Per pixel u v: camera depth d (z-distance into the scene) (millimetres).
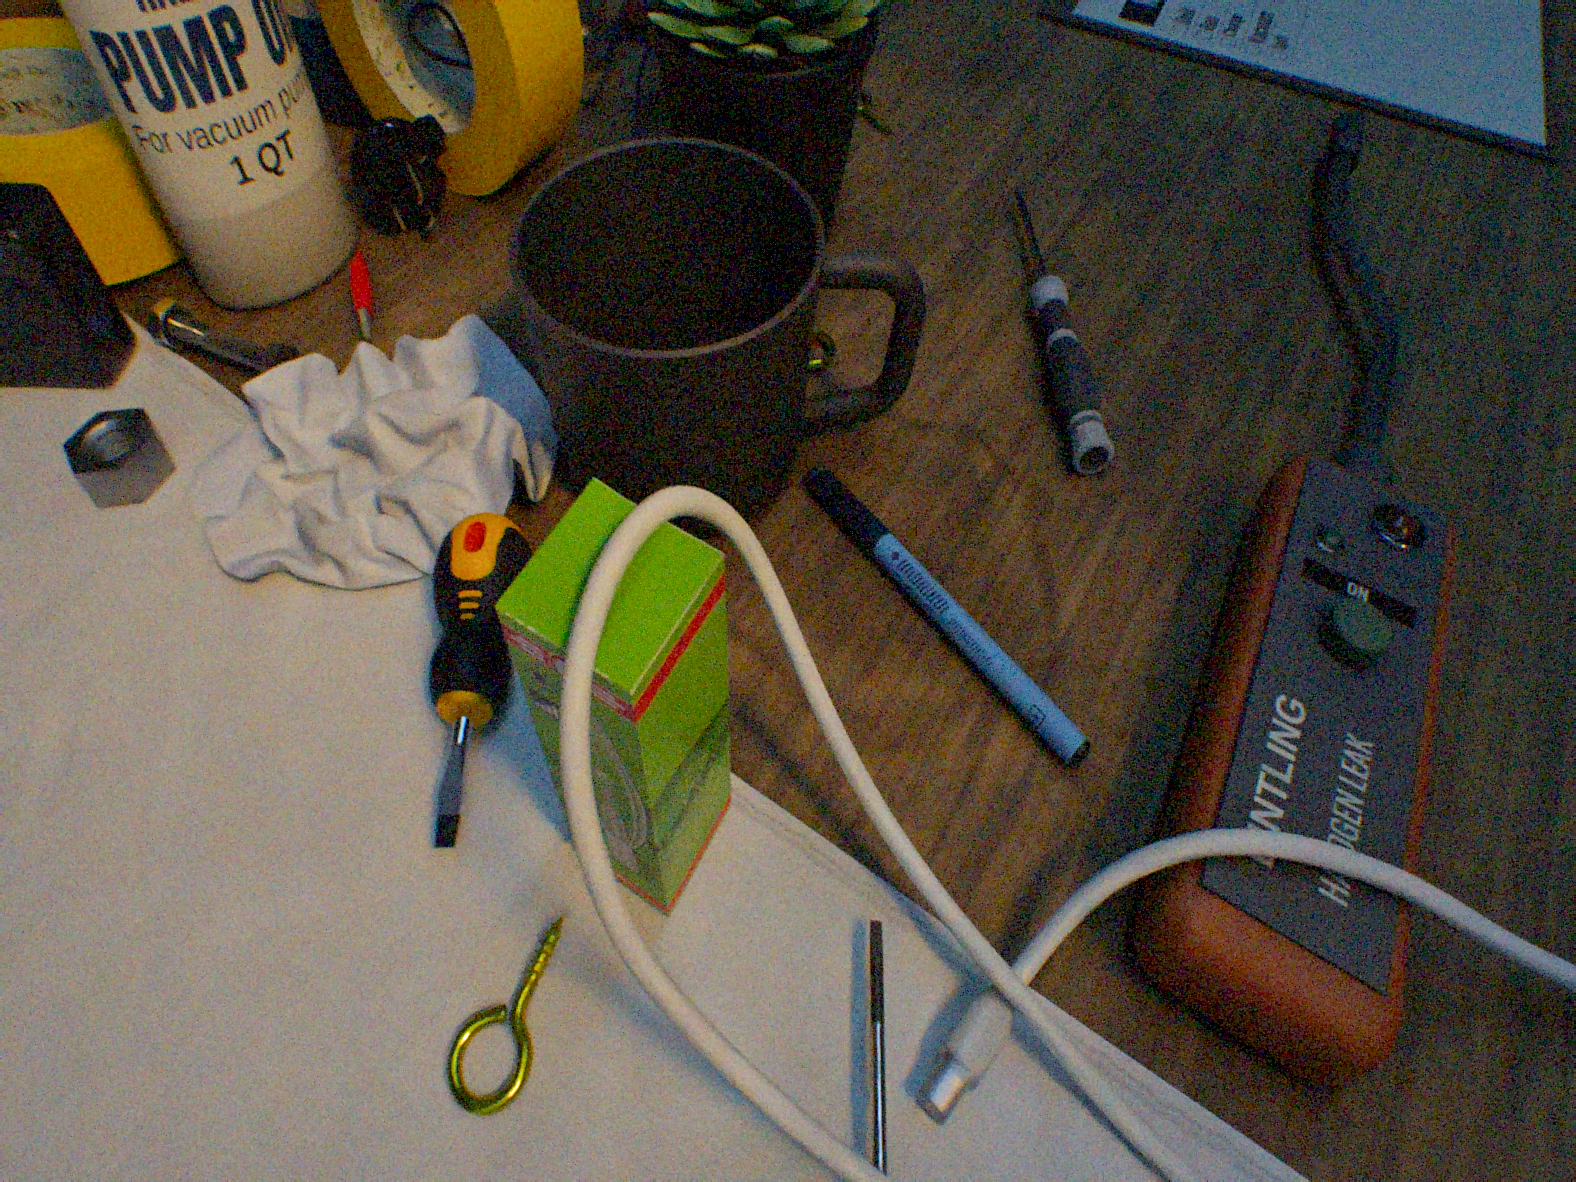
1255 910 232
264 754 290
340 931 260
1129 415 387
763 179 333
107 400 377
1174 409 389
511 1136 233
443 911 264
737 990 253
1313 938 228
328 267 419
